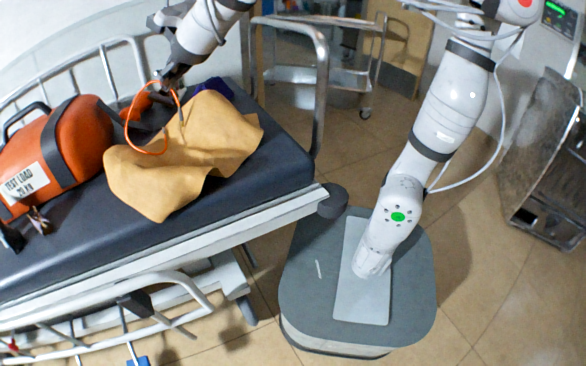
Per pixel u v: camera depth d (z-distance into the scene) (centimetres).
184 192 35.3
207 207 39.2
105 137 44.8
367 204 124.4
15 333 45.4
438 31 174.6
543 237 98.9
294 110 195.7
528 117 104.3
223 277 68.3
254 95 81.6
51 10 34.4
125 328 48.9
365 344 51.0
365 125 182.9
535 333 63.4
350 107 204.6
